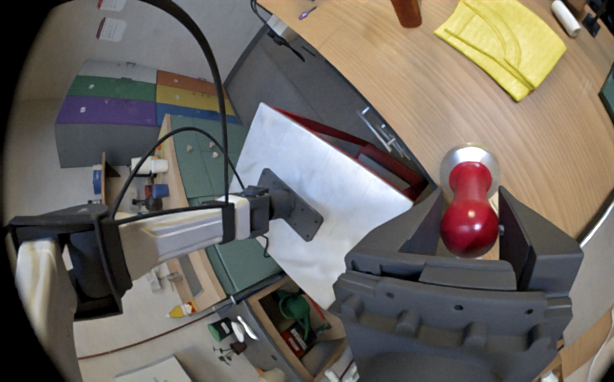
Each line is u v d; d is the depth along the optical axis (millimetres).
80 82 496
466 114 233
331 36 330
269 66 1690
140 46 952
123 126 822
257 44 1790
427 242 92
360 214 357
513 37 160
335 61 330
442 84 245
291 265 452
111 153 863
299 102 1521
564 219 156
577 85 117
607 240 80
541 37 130
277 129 449
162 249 158
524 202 195
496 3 157
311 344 1310
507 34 164
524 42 151
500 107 205
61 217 52
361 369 67
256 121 487
